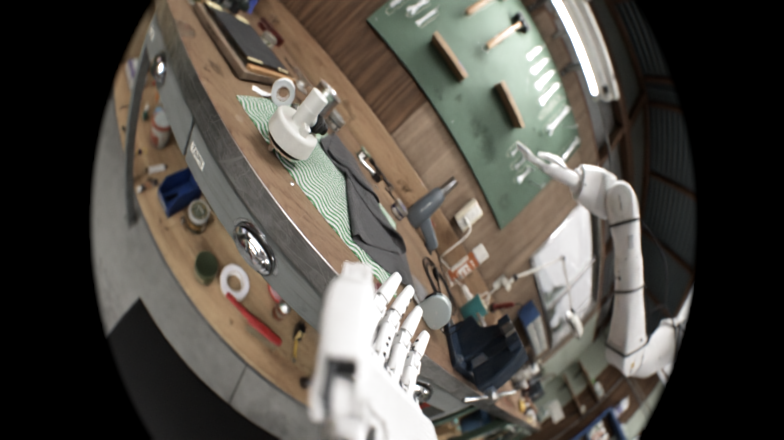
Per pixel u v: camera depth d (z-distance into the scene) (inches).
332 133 19.62
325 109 16.51
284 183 8.74
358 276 3.43
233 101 7.40
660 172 21.27
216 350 19.24
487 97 27.17
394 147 30.47
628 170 28.62
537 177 31.53
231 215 8.84
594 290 46.48
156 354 8.73
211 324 16.72
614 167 32.14
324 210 10.79
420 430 2.99
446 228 35.30
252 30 11.76
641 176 31.52
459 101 27.75
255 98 9.54
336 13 22.76
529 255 38.49
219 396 15.17
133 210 10.50
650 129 21.92
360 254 11.66
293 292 10.57
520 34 22.10
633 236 6.83
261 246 9.00
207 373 15.58
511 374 11.68
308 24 23.14
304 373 25.78
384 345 5.14
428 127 29.99
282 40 20.47
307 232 8.51
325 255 8.80
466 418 50.54
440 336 14.84
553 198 33.48
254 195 7.41
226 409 14.75
